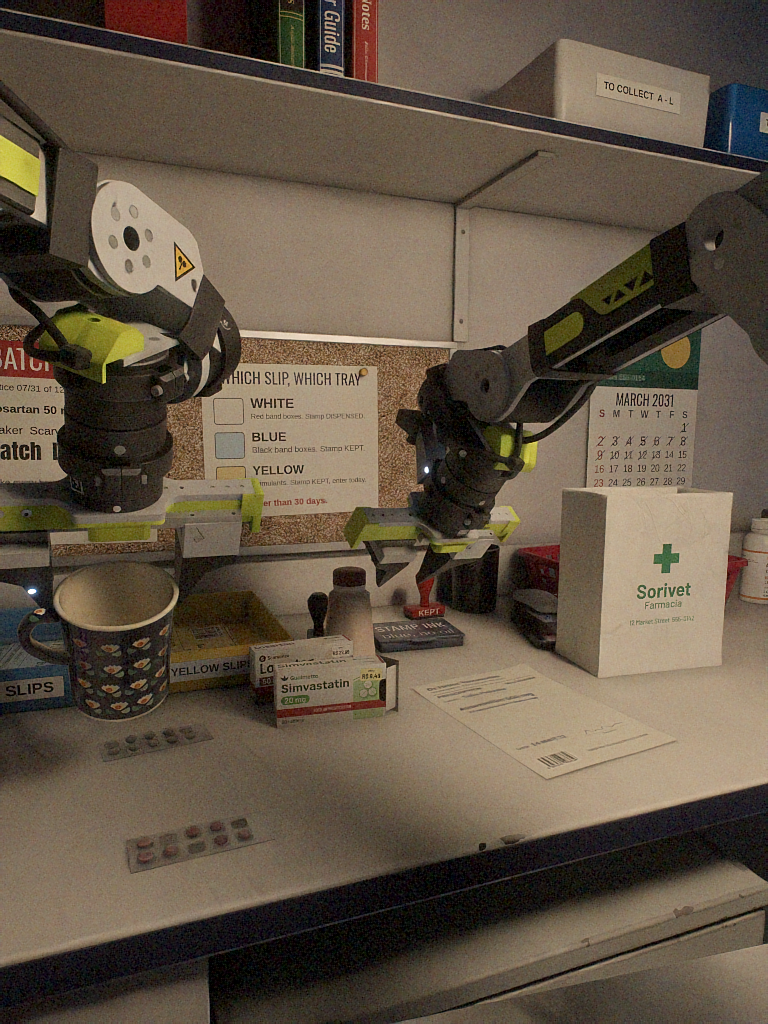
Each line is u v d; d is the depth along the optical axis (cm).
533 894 58.4
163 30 63.9
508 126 76.4
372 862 43.4
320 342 97.0
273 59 76.4
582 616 79.1
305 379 96.7
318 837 45.9
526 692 71.2
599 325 42.9
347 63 79.1
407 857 43.9
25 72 65.3
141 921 38.0
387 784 52.8
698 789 52.5
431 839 45.8
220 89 68.3
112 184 34.1
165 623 46.7
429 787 52.4
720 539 78.2
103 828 46.7
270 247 94.1
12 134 29.0
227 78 66.1
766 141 93.2
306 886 41.1
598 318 43.0
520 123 76.7
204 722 63.5
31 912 38.6
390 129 77.1
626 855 63.9
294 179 93.1
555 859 47.3
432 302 103.6
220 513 46.0
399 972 49.9
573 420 115.1
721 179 91.6
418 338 103.4
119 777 53.5
